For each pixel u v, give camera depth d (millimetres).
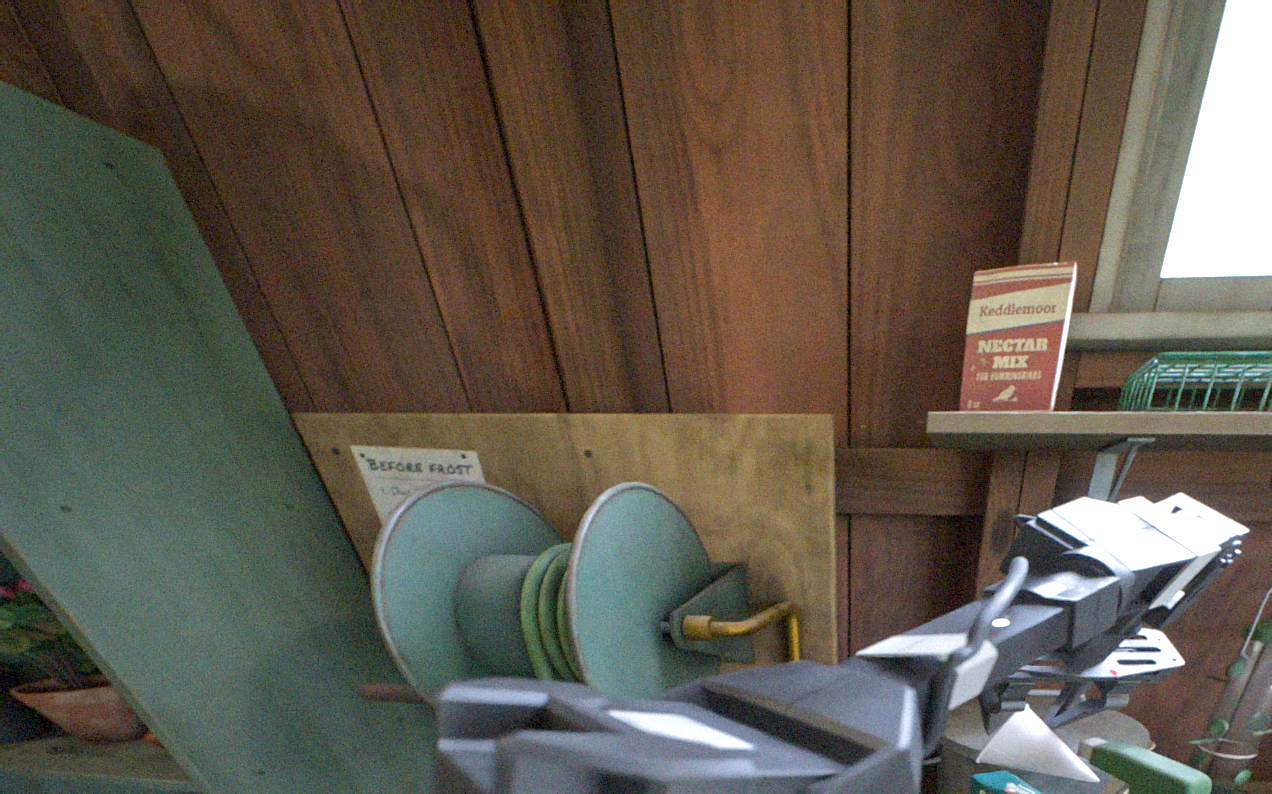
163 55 657
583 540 501
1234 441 573
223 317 705
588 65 620
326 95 660
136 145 619
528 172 613
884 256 681
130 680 663
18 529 572
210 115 682
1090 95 535
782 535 780
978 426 539
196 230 673
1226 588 847
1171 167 580
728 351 754
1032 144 586
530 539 691
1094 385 659
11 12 652
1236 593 849
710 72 613
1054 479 719
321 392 844
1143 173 570
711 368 768
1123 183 564
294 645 822
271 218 732
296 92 662
